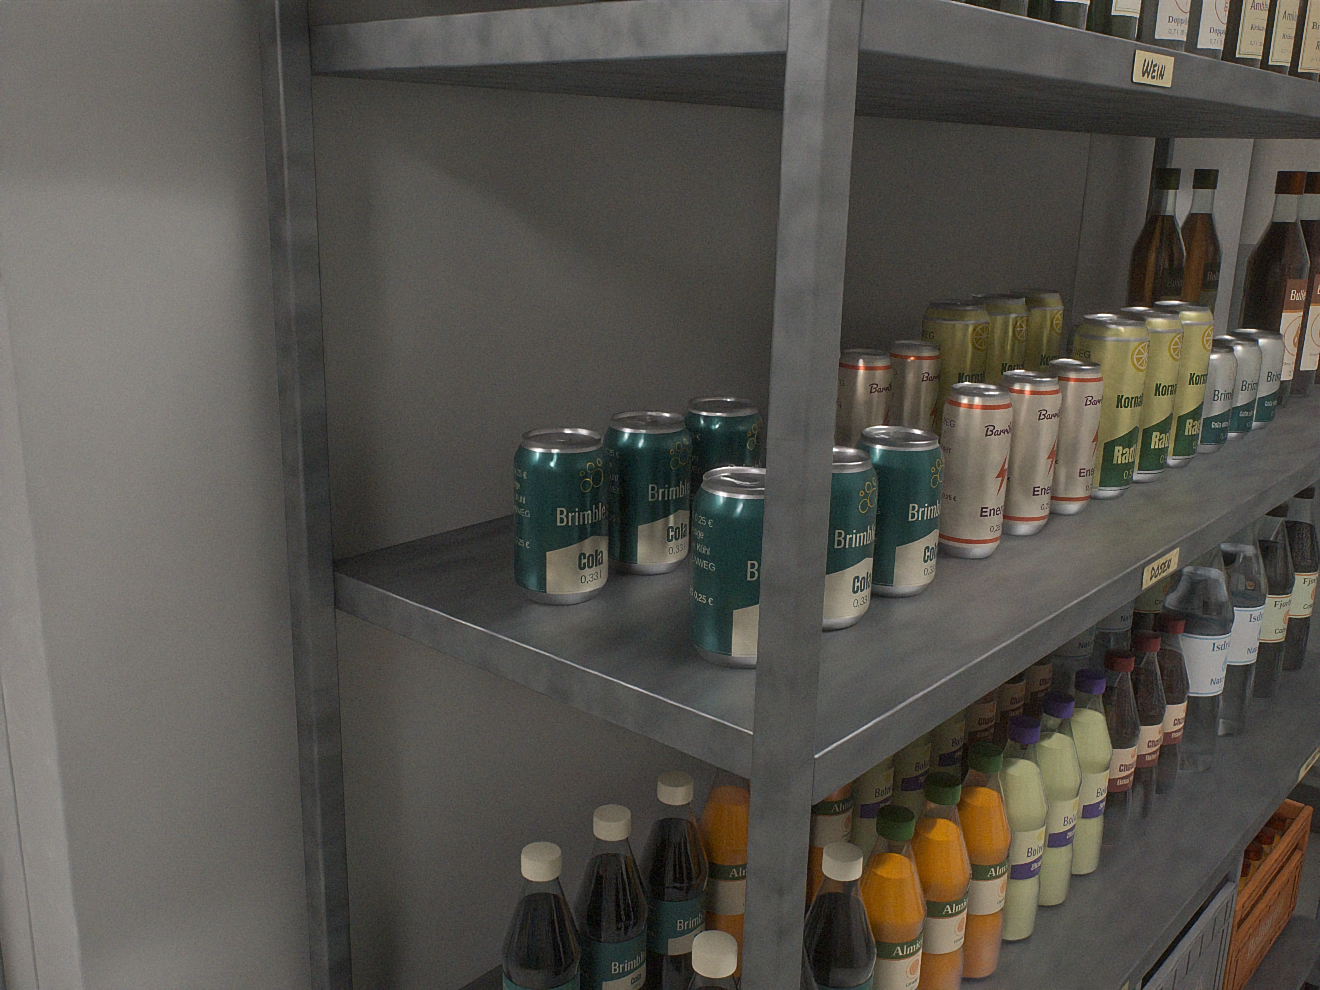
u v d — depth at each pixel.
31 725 0.854
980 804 1.147
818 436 0.600
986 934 1.164
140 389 0.831
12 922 0.950
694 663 0.774
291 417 0.880
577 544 0.851
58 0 0.746
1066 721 1.334
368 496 0.990
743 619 0.750
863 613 0.840
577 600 0.868
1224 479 1.267
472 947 1.183
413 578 0.915
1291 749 1.667
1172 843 1.427
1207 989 1.712
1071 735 1.325
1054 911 1.291
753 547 0.739
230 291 0.867
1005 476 0.980
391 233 0.959
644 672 0.759
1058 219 1.857
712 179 1.236
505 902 1.207
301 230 0.849
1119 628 1.772
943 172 1.575
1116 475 1.164
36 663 0.828
